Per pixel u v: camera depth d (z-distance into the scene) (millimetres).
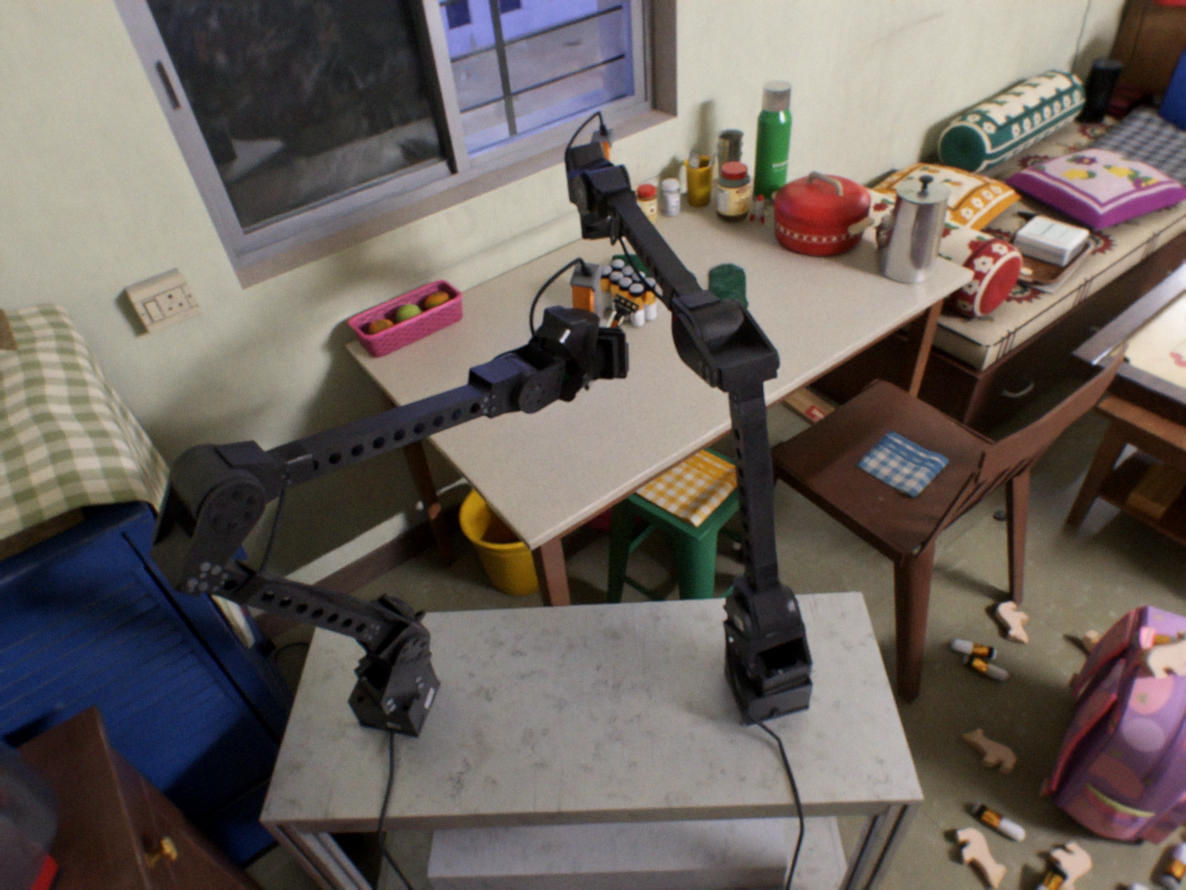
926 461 1811
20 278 1358
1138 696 1403
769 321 1710
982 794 1693
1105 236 2365
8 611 950
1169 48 3032
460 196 1817
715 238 1978
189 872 1096
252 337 1663
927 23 2437
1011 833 1613
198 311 1526
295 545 2025
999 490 2292
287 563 2040
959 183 2445
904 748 1094
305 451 849
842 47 2268
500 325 1784
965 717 1818
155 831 1031
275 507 1926
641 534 2057
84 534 965
